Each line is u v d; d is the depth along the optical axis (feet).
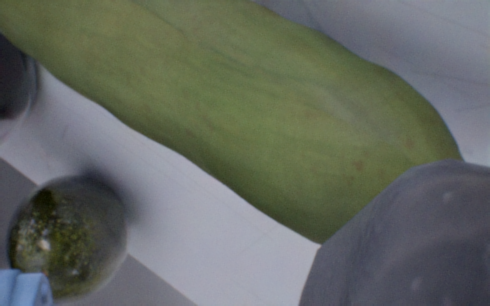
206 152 0.736
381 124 0.669
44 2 0.838
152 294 1.429
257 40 0.728
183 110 0.745
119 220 1.241
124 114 0.799
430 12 0.717
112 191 1.273
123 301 1.464
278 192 0.695
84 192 1.228
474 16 0.692
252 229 1.114
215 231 1.179
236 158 0.714
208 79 0.729
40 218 1.187
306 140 0.677
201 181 1.121
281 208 0.701
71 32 0.817
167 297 1.415
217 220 1.157
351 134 0.665
